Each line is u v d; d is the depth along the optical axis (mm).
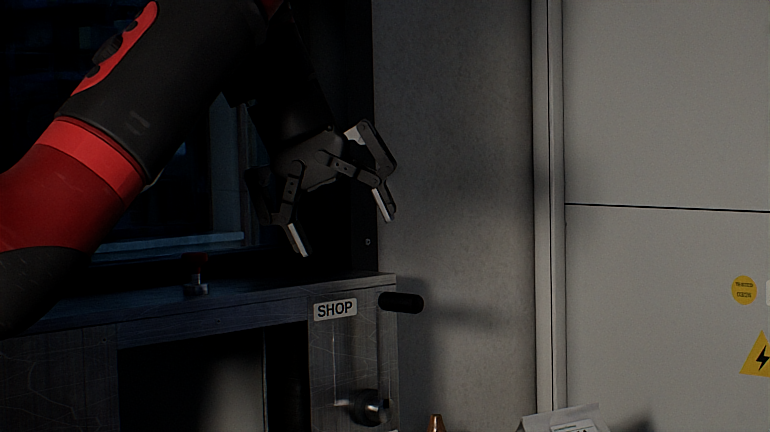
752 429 1918
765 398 1900
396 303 1698
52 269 1078
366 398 1746
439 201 1953
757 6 1856
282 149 1399
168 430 1876
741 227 1902
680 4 1934
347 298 1729
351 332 1737
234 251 1793
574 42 2059
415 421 1941
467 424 2021
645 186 1999
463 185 1988
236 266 1782
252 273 1802
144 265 1679
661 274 1994
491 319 2048
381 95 1859
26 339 1407
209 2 1175
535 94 2081
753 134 1877
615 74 2016
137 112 1125
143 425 1873
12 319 1068
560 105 2075
